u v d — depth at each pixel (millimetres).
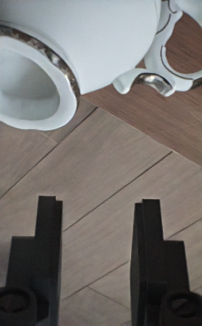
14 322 220
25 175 2150
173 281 244
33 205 2259
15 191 2229
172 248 257
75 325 2808
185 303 231
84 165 2031
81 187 2114
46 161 2068
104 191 2096
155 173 1968
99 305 2629
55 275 235
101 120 1868
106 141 1926
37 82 389
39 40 359
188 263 2254
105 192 2099
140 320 241
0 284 2729
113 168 2004
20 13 368
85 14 370
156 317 232
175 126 541
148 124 548
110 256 2354
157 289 233
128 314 2617
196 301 232
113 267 2401
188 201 2019
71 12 368
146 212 257
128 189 2056
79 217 2235
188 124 535
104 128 1889
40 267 235
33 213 2293
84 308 2680
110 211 2163
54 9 366
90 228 2264
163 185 1997
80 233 2302
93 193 2119
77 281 2542
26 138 2015
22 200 2255
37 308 233
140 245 246
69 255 2424
